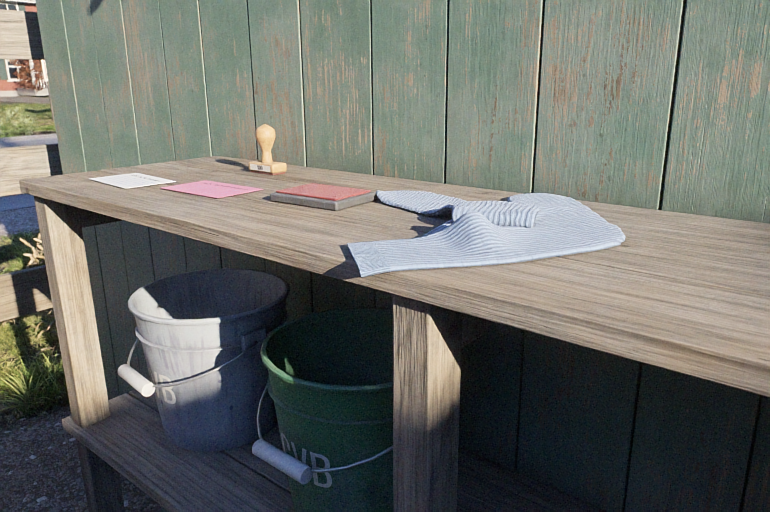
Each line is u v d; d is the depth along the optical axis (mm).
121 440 1009
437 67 854
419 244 550
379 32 905
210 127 1224
